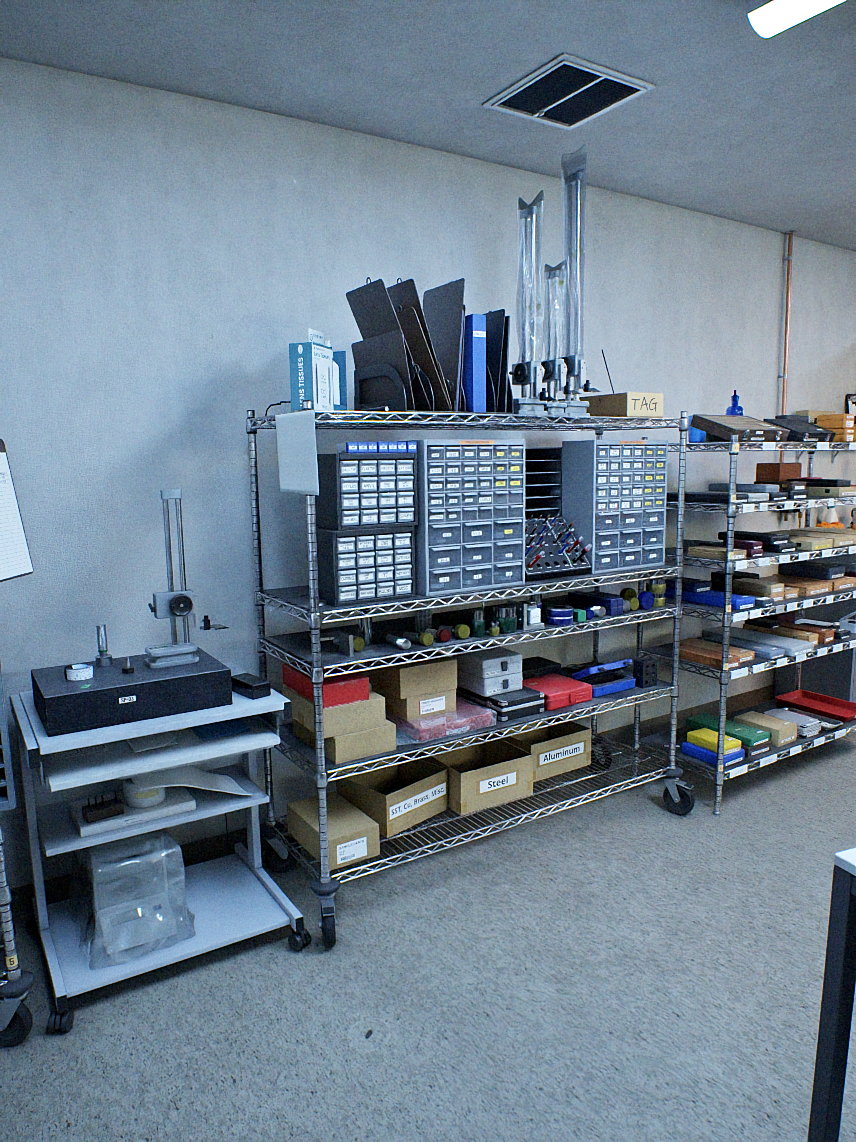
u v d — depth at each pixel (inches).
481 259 119.23
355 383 98.01
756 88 93.78
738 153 114.73
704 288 146.42
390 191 109.78
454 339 92.50
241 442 102.85
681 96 96.07
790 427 123.17
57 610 93.28
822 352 168.86
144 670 81.81
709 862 105.92
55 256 88.49
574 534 110.56
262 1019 77.17
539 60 86.99
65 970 79.49
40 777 73.48
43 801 85.56
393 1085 68.62
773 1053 71.20
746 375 155.92
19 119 84.78
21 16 75.42
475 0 75.02
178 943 84.10
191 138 94.73
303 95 94.74
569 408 104.80
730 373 153.23
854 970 41.31
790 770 136.17
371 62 86.96
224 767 99.43
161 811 85.33
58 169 87.49
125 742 82.94
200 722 78.85
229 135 97.09
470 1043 73.59
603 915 94.17
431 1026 75.95
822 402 170.98
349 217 107.00
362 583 88.95
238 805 88.80
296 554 108.94
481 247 118.97
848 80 91.39
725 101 97.41
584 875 103.40
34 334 88.36
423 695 99.13
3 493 68.99
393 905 97.17
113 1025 76.32
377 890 100.65
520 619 102.30
